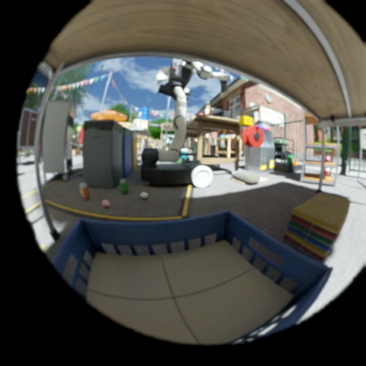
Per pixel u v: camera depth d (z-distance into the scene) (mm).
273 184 1148
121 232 178
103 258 118
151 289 95
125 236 181
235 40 235
